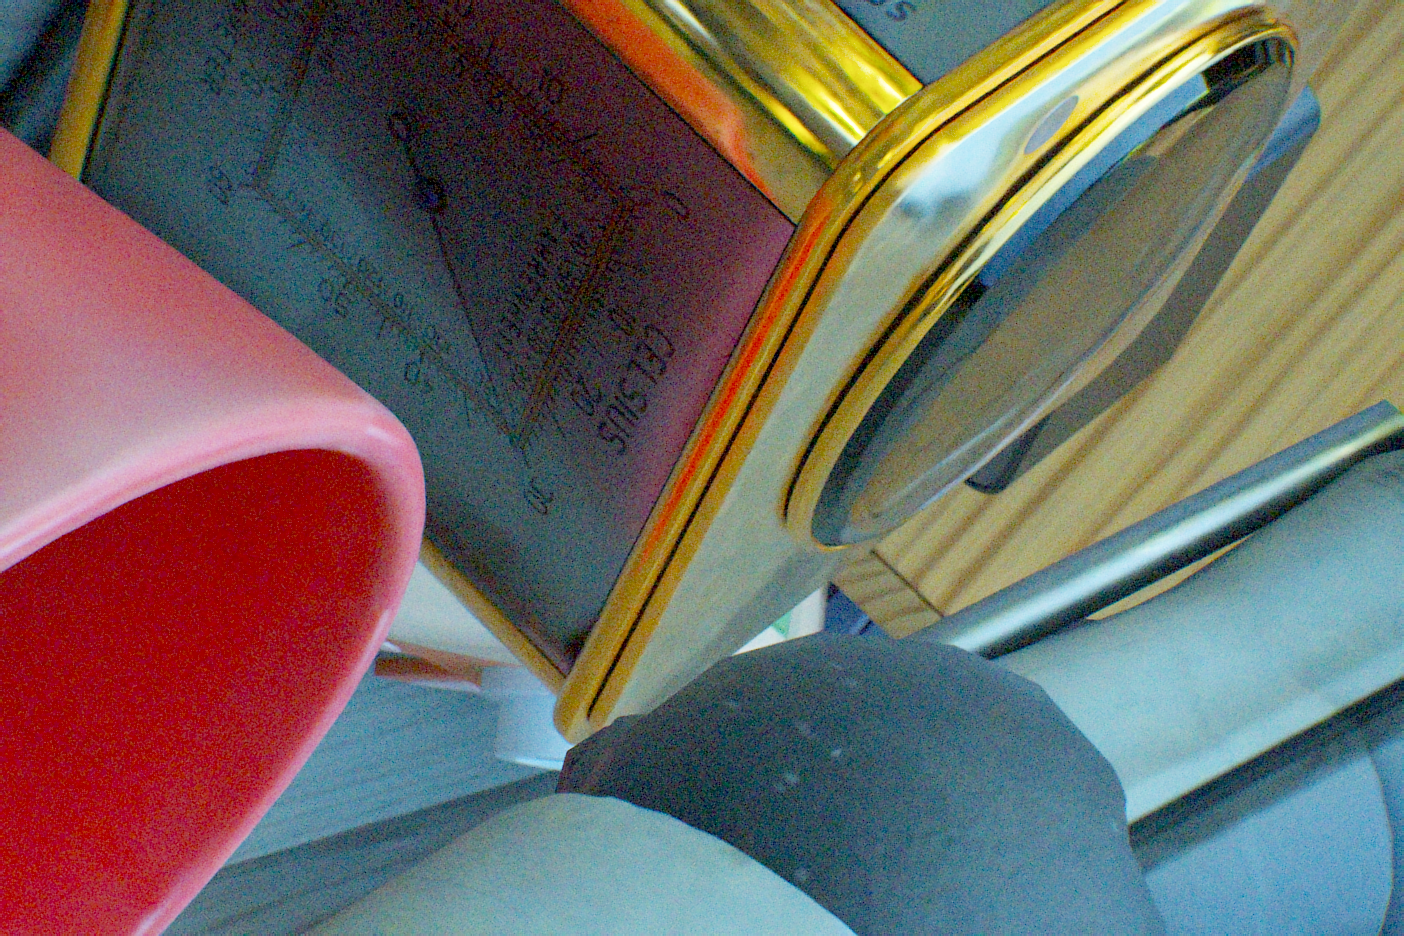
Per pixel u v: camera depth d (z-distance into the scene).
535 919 0.108
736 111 0.301
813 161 0.299
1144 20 0.313
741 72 0.300
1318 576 0.124
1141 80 0.326
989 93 0.303
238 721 0.343
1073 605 0.125
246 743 0.343
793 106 0.299
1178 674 0.121
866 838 0.112
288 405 0.280
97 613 0.345
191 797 0.347
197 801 0.347
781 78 0.299
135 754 0.347
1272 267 0.675
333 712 0.340
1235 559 0.126
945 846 0.112
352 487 0.313
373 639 0.333
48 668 0.348
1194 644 0.122
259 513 0.329
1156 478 0.681
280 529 0.328
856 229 0.299
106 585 0.343
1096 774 0.116
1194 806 0.116
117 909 0.349
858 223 0.298
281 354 0.288
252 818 0.346
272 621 0.336
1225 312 0.677
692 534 0.330
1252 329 0.676
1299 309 0.673
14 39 0.434
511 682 0.657
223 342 0.283
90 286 0.280
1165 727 0.119
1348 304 0.671
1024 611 0.124
